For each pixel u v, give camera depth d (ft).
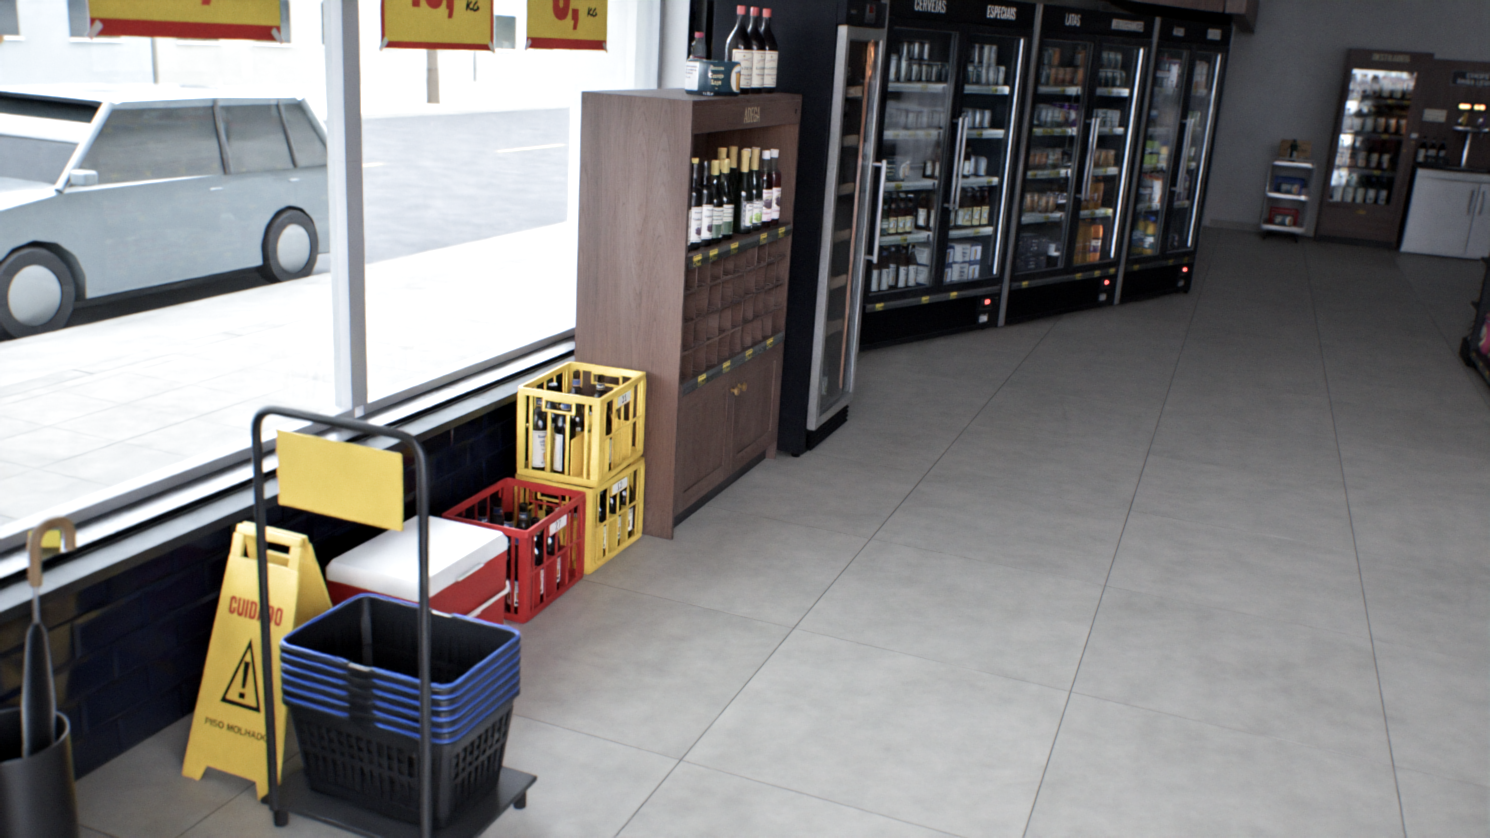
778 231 17.082
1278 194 45.160
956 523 16.483
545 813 9.878
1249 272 38.345
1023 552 15.669
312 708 9.165
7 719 7.903
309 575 10.011
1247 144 47.619
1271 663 13.165
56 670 9.554
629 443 14.638
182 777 10.034
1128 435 20.850
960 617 13.761
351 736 9.219
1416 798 10.866
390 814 9.295
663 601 13.679
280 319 24.873
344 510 8.411
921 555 15.371
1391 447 21.143
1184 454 20.030
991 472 18.572
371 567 11.196
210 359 21.781
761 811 10.083
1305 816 10.497
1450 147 45.152
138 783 9.921
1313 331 30.213
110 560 9.520
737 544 15.340
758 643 12.872
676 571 14.460
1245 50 46.884
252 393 20.035
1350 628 14.121
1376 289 36.774
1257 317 31.472
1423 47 44.805
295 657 9.119
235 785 9.976
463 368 14.752
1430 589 15.349
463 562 11.514
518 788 9.747
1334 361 27.201
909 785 10.570
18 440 17.275
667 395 14.866
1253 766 11.199
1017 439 20.242
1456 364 27.680
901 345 26.084
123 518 10.131
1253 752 11.428
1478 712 12.423
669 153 14.125
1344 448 20.912
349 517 8.410
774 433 18.324
